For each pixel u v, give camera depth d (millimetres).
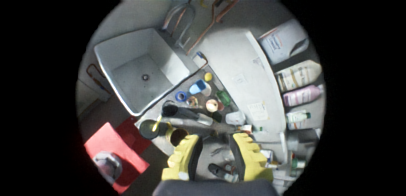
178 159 54
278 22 210
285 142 323
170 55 601
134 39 452
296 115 276
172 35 594
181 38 515
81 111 441
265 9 204
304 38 116
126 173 250
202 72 630
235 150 69
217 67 589
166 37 552
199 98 548
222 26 379
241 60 458
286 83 243
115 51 387
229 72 560
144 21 399
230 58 490
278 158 802
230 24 350
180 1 356
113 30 270
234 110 741
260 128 560
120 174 209
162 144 342
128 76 573
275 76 270
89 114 532
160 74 770
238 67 499
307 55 199
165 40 540
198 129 483
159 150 1003
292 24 120
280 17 188
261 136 719
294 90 264
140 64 659
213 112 554
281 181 573
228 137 537
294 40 145
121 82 527
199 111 522
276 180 639
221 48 478
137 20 349
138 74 634
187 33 521
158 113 373
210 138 518
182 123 435
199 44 539
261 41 225
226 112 683
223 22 360
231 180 521
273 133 631
